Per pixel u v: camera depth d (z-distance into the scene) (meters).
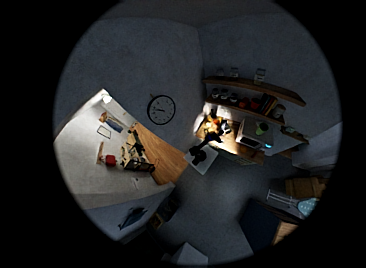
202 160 1.013
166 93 0.487
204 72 0.794
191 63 0.558
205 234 0.462
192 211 0.846
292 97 0.272
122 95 0.241
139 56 0.221
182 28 0.288
